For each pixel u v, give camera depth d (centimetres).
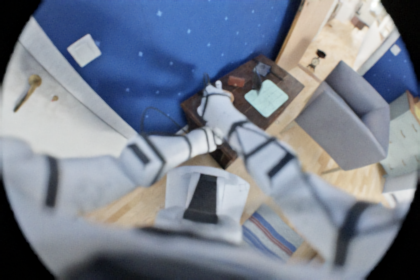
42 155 11.3
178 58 68.3
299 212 16.7
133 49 47.8
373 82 107.4
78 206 13.3
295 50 138.4
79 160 16.1
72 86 37.8
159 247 9.4
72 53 31.0
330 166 124.6
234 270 8.2
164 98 84.3
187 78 85.6
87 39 31.8
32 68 23.2
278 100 94.7
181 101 99.7
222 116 38.0
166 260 7.7
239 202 78.7
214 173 91.2
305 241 95.1
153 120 92.2
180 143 37.9
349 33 304.1
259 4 71.6
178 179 83.7
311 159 128.1
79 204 13.3
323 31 267.4
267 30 102.6
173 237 8.8
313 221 14.0
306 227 14.7
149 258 7.3
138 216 104.1
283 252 91.8
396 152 87.8
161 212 28.2
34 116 31.6
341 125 75.9
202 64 85.0
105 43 38.0
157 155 27.4
